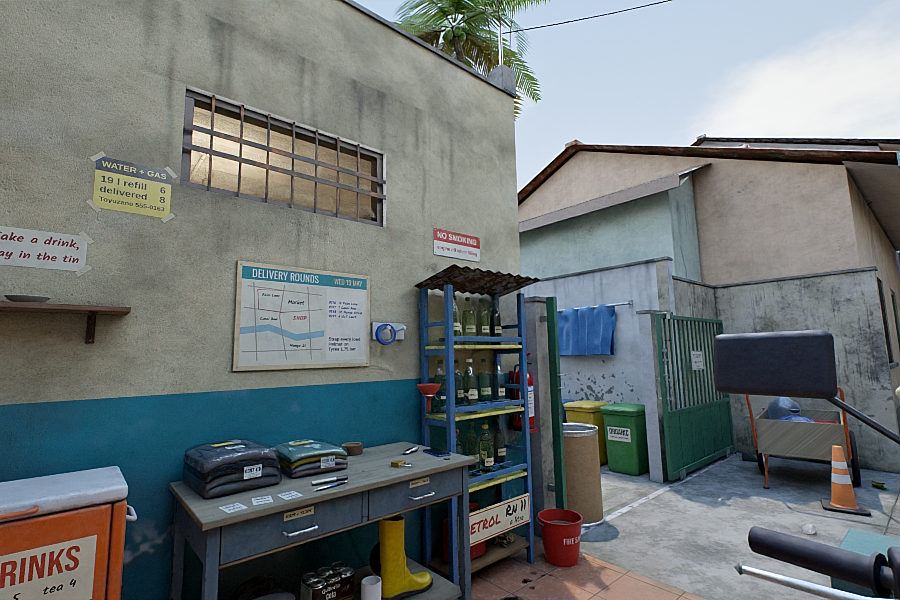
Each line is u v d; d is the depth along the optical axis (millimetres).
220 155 1918
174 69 1832
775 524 3050
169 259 1746
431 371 2556
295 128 2192
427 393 2279
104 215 1624
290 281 2048
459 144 2919
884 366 4315
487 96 3166
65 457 1483
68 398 1504
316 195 2205
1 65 1483
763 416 4282
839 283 4611
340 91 2354
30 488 1244
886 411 4284
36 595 1120
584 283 5383
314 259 2152
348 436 2169
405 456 1998
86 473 1400
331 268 2207
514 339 2672
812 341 482
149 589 1592
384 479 1631
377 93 2515
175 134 1808
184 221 1795
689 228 5675
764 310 5097
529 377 2879
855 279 4519
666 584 2298
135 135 1715
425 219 2652
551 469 3000
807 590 452
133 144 1707
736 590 2227
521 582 2349
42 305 1376
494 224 3065
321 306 2136
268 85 2093
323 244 2192
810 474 4234
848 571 476
